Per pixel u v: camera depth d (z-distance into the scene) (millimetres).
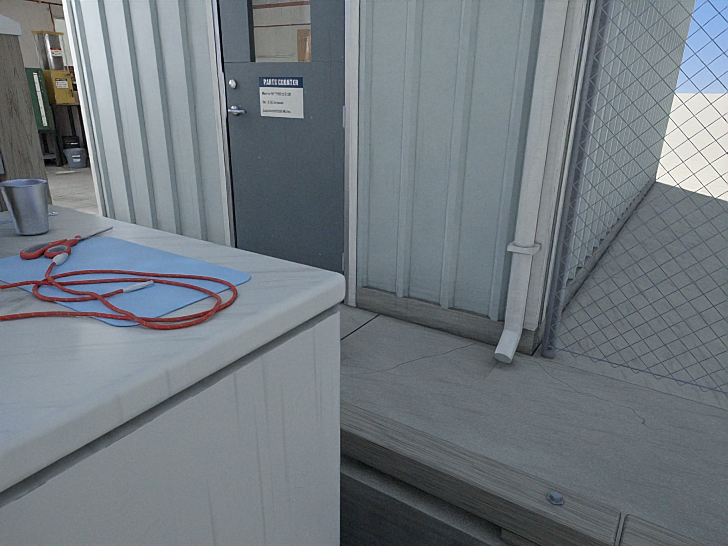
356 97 2465
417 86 2312
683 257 3776
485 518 1390
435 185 2403
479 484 1377
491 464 1448
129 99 3433
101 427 518
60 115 7791
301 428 825
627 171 4187
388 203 2569
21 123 1224
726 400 2045
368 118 2488
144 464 573
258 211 3043
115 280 786
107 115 3610
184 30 2978
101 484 532
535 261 2214
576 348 2427
